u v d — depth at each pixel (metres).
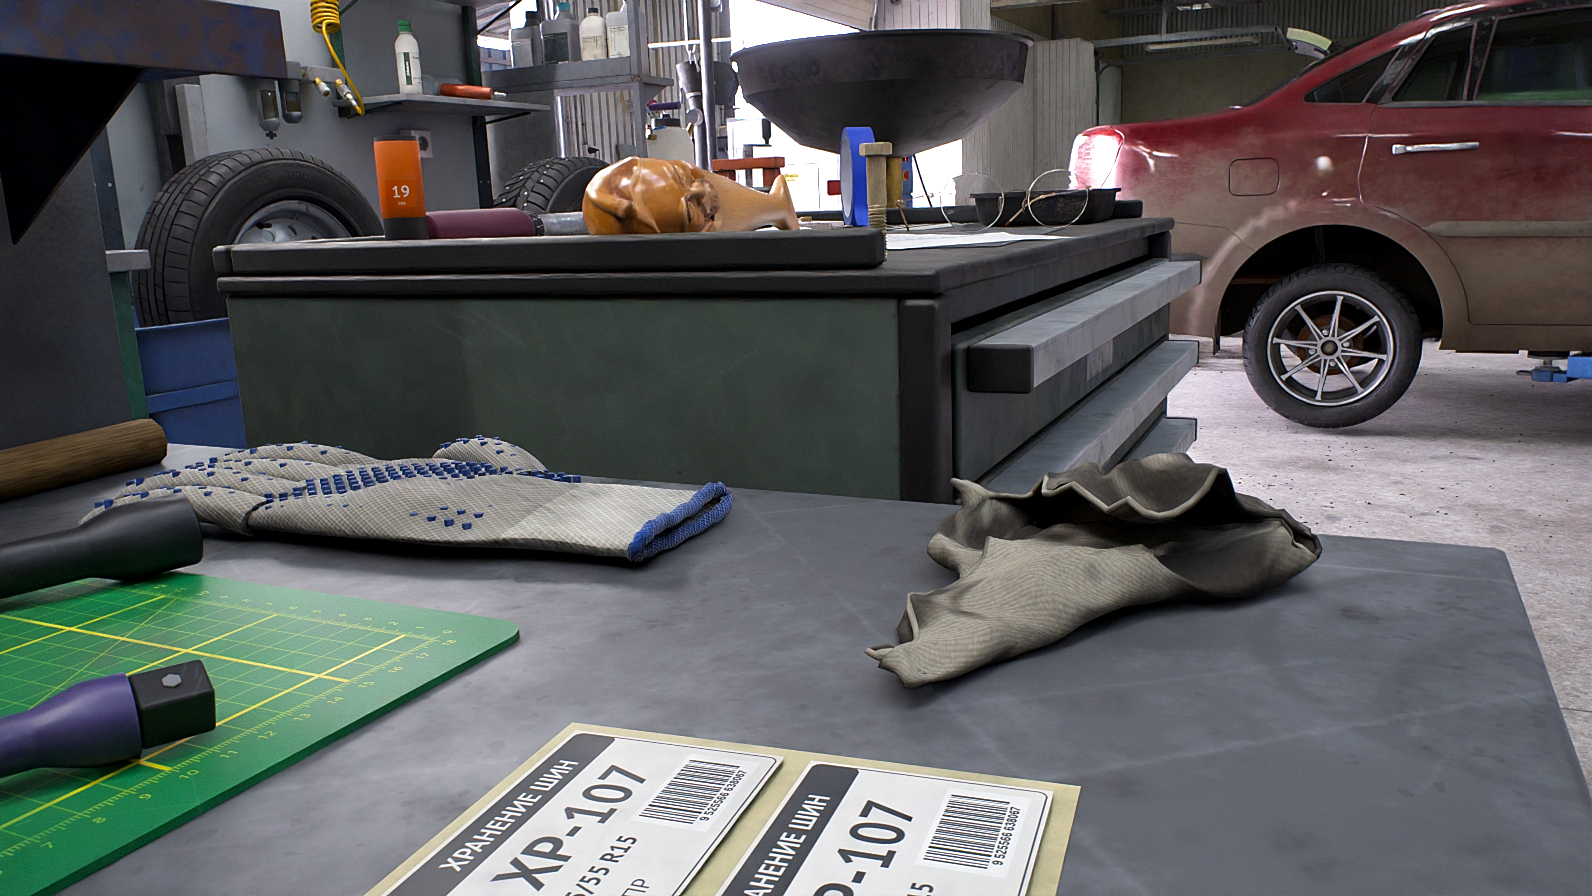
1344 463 3.834
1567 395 4.824
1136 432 1.004
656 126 3.554
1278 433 4.325
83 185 0.601
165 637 0.333
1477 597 0.330
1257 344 4.286
